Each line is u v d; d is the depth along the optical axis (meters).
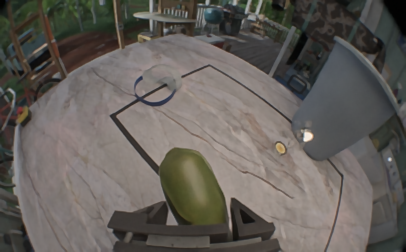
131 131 0.385
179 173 0.118
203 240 0.071
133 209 0.278
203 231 0.075
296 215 0.304
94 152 0.333
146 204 0.289
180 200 0.113
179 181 0.116
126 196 0.291
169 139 0.387
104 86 0.479
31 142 0.297
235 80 0.593
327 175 0.387
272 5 0.509
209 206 0.115
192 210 0.111
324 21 0.373
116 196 0.286
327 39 0.437
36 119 0.351
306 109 0.385
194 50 0.723
